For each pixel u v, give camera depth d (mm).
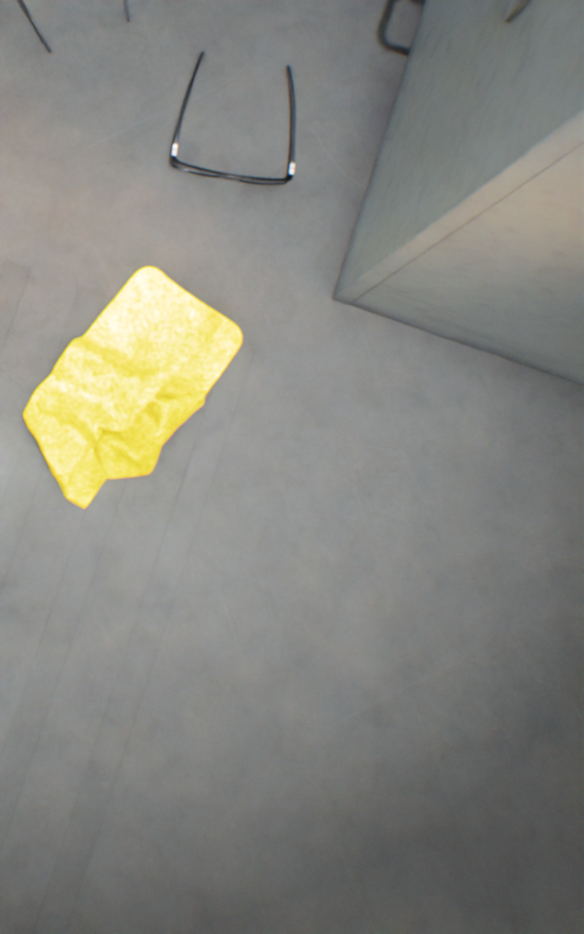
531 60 817
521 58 845
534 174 780
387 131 1307
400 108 1275
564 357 1191
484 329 1194
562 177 771
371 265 1132
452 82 1053
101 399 1253
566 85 718
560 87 728
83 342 1264
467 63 1018
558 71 744
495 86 892
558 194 800
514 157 775
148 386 1236
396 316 1267
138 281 1292
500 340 1213
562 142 720
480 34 1007
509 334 1179
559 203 815
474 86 962
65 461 1237
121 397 1242
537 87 779
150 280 1291
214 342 1281
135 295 1288
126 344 1273
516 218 870
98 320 1283
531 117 768
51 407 1255
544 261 938
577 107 683
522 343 1195
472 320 1177
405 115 1230
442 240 976
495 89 889
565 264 928
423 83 1191
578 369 1216
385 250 1090
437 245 992
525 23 868
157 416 1242
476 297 1097
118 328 1276
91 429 1229
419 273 1087
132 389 1235
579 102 682
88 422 1231
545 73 772
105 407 1252
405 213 1058
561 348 1163
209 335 1270
